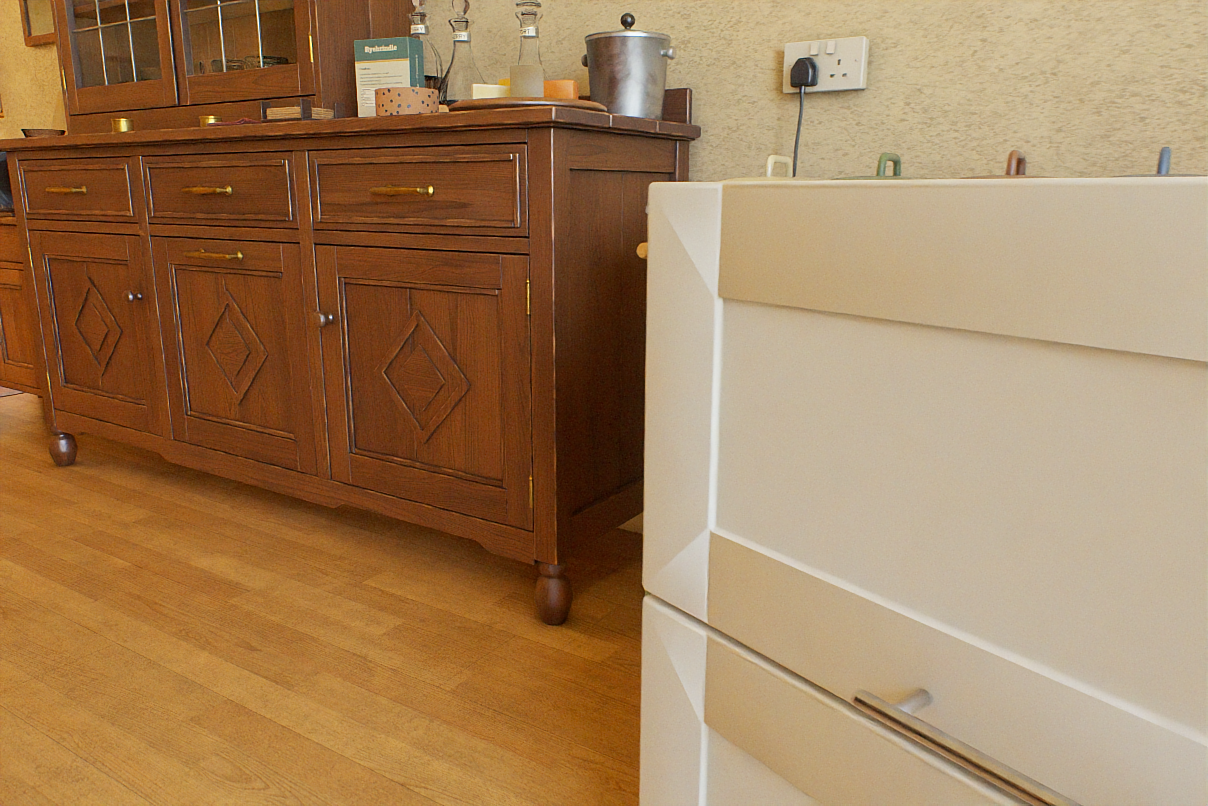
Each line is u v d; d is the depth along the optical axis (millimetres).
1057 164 1422
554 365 1447
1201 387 443
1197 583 457
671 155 1696
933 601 586
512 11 1930
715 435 732
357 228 1635
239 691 1360
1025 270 500
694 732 802
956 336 547
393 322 1644
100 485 2308
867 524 621
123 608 1630
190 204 1899
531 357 1469
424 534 1984
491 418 1557
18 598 1669
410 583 1736
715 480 741
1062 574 513
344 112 1727
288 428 1878
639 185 1632
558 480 1498
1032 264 496
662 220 741
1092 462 491
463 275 1516
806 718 686
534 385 1476
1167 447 459
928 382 567
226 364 1955
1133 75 1344
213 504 2170
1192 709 467
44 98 3031
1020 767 545
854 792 657
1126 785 494
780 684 704
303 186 1690
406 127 1481
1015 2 1410
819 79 1567
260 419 1926
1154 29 1319
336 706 1321
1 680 1390
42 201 2233
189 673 1411
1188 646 464
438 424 1625
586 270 1520
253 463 1958
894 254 567
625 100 1599
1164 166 1090
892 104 1541
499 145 1422
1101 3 1349
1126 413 473
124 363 2186
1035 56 1410
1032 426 516
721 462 733
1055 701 521
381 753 1211
